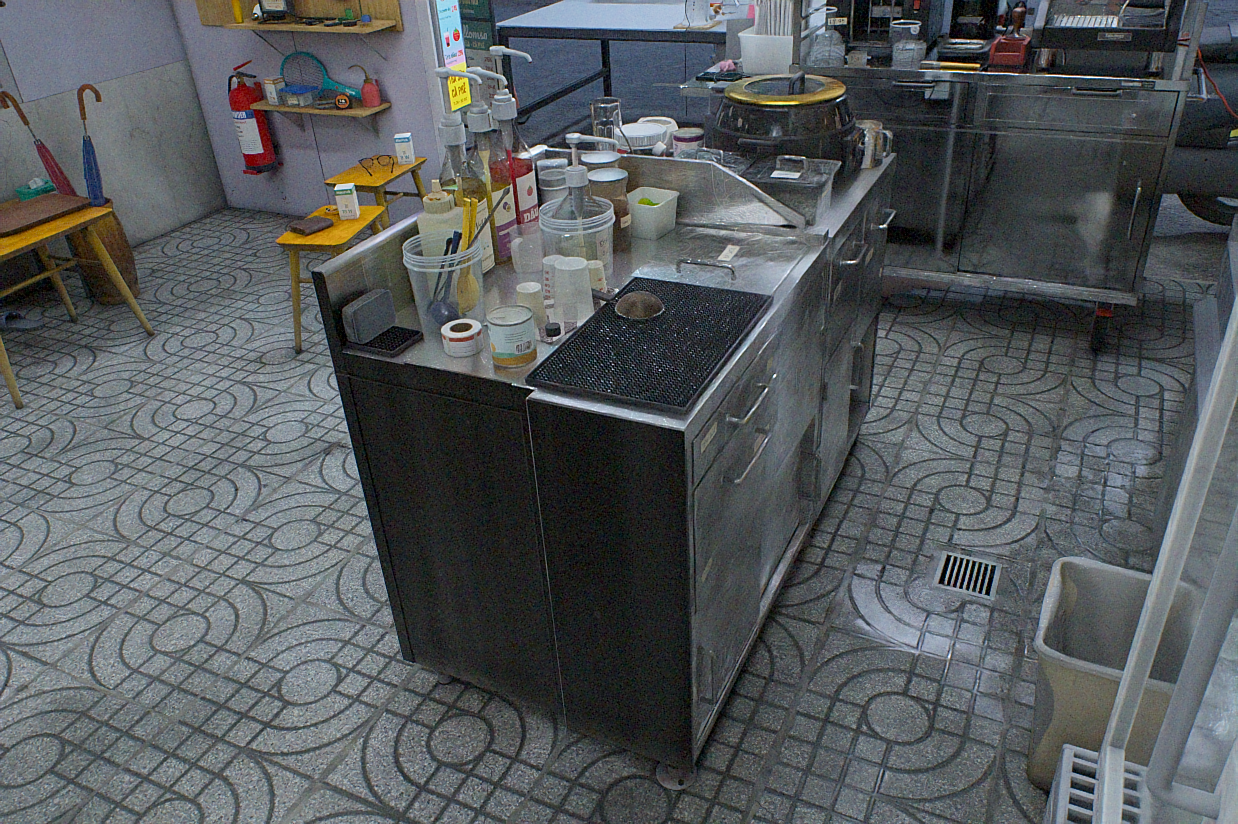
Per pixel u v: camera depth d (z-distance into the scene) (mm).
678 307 1701
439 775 1905
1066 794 1451
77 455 3011
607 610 1640
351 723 2030
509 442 1581
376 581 2417
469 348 1599
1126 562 2325
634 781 1868
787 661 2112
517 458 1592
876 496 2604
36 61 4027
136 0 4381
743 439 1653
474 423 1596
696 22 4820
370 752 1963
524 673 1879
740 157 2112
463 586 1828
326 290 1590
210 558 2533
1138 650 1332
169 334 3739
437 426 1639
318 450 2958
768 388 1615
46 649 2273
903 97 3042
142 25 4430
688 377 1487
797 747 1915
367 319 1632
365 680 2133
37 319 3933
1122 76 2768
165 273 4290
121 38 4349
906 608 2232
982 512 2520
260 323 3779
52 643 2289
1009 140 2995
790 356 1850
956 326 3431
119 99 4395
